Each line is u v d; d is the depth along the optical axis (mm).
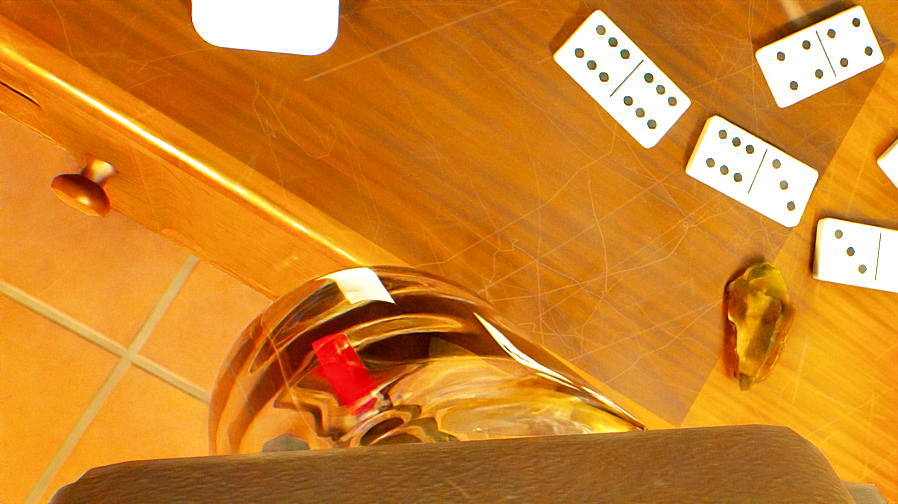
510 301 476
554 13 481
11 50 415
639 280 495
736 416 511
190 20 434
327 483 51
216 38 429
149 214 937
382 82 458
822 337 525
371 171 457
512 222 476
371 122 456
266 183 443
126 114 427
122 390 1165
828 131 525
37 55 416
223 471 51
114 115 428
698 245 504
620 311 492
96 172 759
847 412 530
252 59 441
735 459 54
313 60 449
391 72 459
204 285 1190
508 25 475
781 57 507
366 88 456
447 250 467
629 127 486
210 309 1192
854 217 530
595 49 478
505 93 474
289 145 446
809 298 523
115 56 425
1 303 1127
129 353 1167
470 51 469
